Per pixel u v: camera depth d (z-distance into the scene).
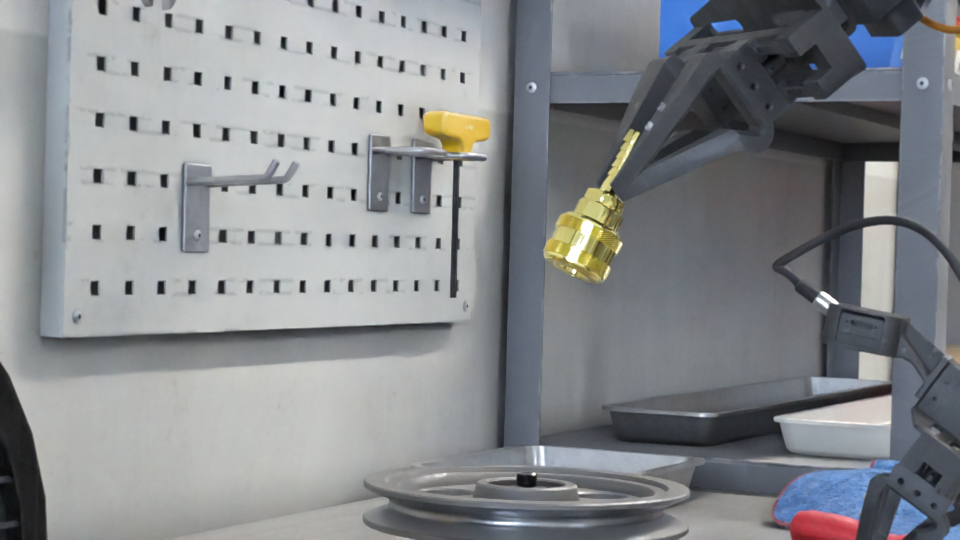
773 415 2.108
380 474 1.252
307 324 1.605
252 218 1.529
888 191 3.209
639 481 1.276
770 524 1.631
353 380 1.712
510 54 1.964
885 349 1.221
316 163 1.609
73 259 1.337
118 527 1.424
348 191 1.655
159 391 1.462
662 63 0.988
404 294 1.747
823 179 2.895
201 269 1.470
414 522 1.170
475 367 1.918
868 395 2.429
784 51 0.919
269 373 1.594
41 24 1.331
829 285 2.901
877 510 1.197
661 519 1.202
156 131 1.415
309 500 1.654
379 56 1.734
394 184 1.724
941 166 1.764
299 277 1.592
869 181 3.109
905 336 1.236
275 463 1.606
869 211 3.114
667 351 2.366
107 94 1.364
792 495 1.620
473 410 1.917
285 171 1.568
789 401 2.127
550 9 1.934
